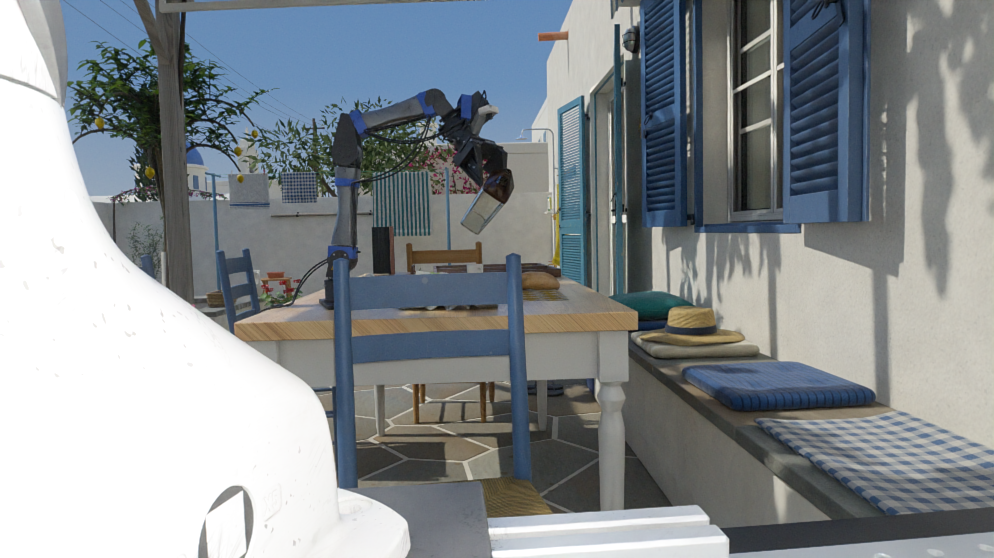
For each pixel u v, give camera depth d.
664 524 0.250
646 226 3.448
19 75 0.116
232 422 0.156
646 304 2.898
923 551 0.275
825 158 1.724
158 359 0.136
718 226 2.733
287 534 0.180
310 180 7.753
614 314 1.328
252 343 1.320
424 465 2.510
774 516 1.337
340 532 0.211
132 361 0.129
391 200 8.161
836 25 1.628
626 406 2.675
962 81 1.340
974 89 1.307
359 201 8.490
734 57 2.878
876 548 0.279
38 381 0.106
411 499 0.260
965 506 1.008
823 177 1.768
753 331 2.419
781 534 0.302
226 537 0.154
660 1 3.189
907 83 1.514
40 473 0.103
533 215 8.596
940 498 1.041
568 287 1.929
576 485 2.278
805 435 1.364
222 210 8.425
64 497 0.108
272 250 8.489
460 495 0.263
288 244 8.492
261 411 0.168
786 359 2.162
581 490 2.233
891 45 1.568
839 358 1.841
